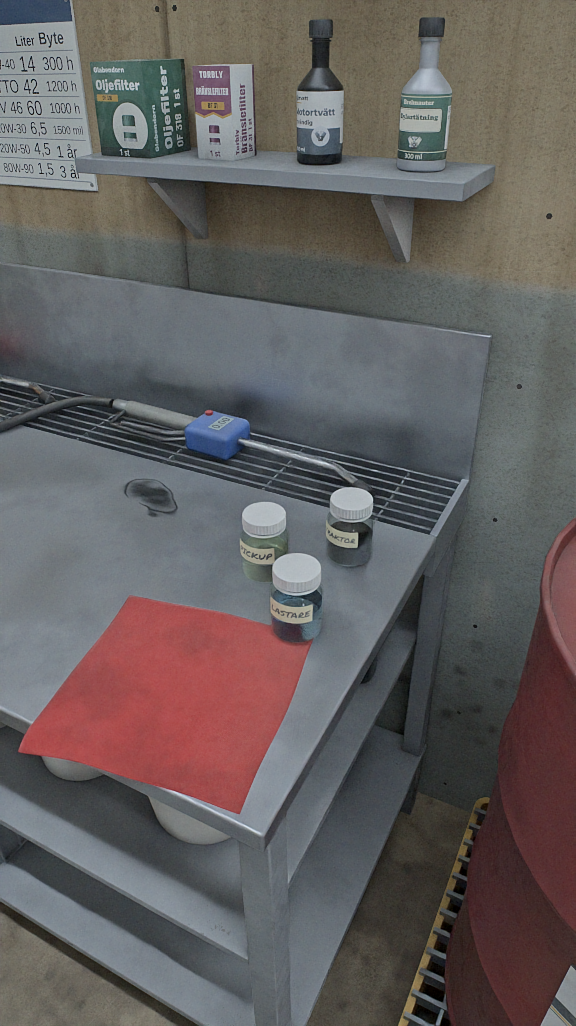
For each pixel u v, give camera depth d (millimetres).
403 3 905
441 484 1203
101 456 1279
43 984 1371
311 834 1040
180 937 1237
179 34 1059
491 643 1379
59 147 1257
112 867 1001
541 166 928
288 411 1294
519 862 843
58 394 1505
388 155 1011
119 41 1108
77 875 1333
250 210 1154
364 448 1258
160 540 1066
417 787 1656
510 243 996
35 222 1374
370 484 1210
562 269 981
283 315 1198
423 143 878
